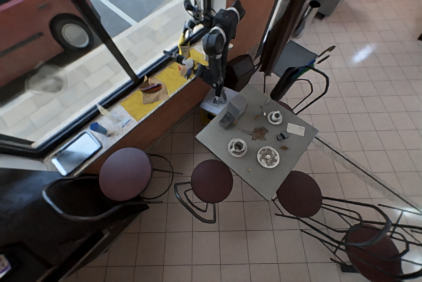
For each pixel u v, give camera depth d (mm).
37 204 682
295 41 2548
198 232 1473
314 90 2193
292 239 1437
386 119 2008
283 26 1434
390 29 2603
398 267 985
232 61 1622
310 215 1104
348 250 1029
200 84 1611
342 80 2245
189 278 1349
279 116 1034
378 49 2447
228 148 983
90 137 1037
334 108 2082
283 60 2399
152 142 1685
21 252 534
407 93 2143
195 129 1861
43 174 838
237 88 1747
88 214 865
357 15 2747
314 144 1762
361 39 2533
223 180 1199
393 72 2278
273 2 1594
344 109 2073
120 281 1351
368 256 1008
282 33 1469
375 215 1493
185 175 1667
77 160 981
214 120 1079
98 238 933
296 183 1180
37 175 802
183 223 1502
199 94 1752
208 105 1433
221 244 1434
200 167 1240
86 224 802
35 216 636
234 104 967
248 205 1548
